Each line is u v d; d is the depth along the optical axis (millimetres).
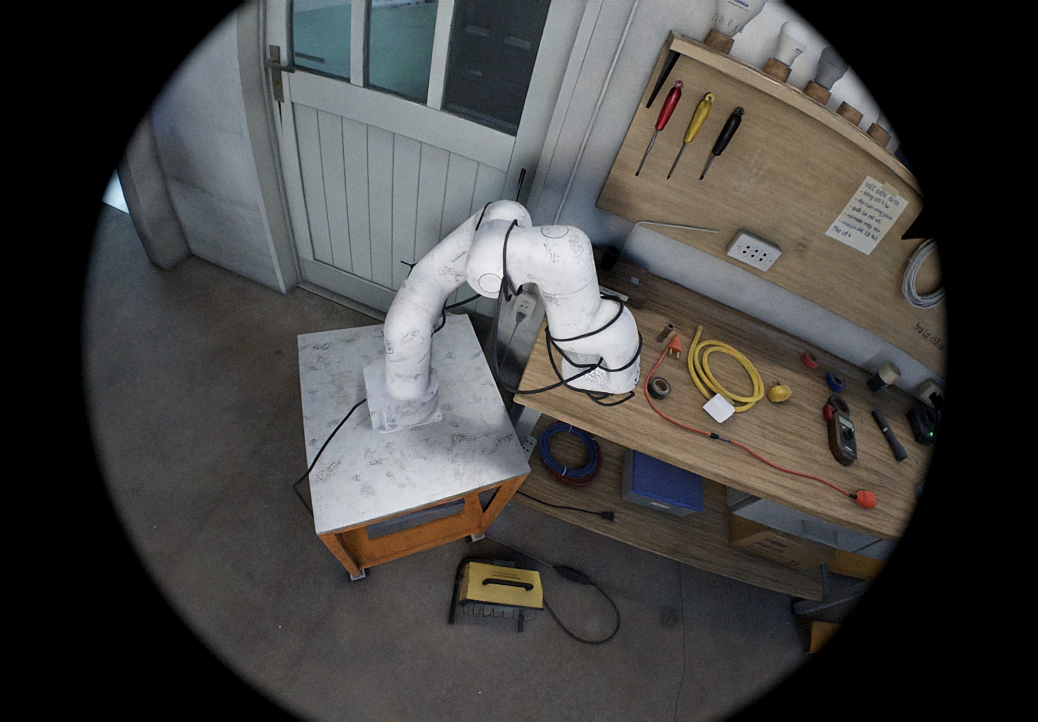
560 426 1372
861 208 778
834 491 745
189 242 1684
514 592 971
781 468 746
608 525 1231
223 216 1480
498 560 1061
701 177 835
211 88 1059
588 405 742
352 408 741
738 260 976
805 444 814
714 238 957
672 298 1043
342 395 766
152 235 1482
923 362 970
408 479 693
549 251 439
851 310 958
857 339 1028
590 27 730
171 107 1144
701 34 679
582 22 728
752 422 817
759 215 879
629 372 550
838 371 1033
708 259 1021
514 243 453
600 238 1077
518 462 766
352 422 736
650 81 758
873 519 718
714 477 722
